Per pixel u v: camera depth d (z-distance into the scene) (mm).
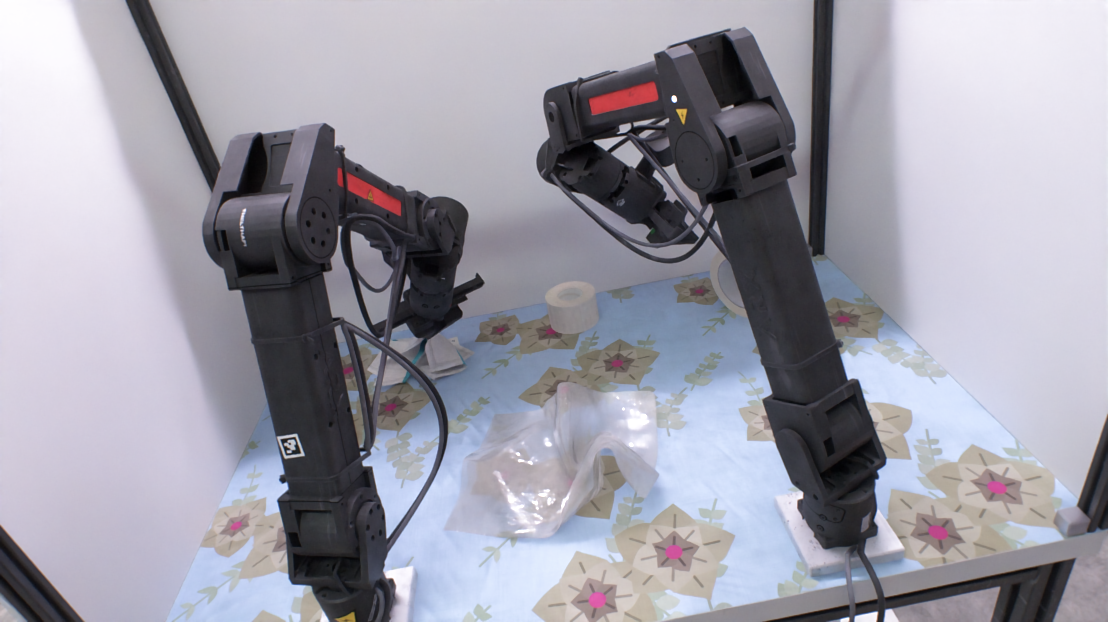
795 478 580
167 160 841
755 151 520
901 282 859
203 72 879
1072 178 549
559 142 740
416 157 963
